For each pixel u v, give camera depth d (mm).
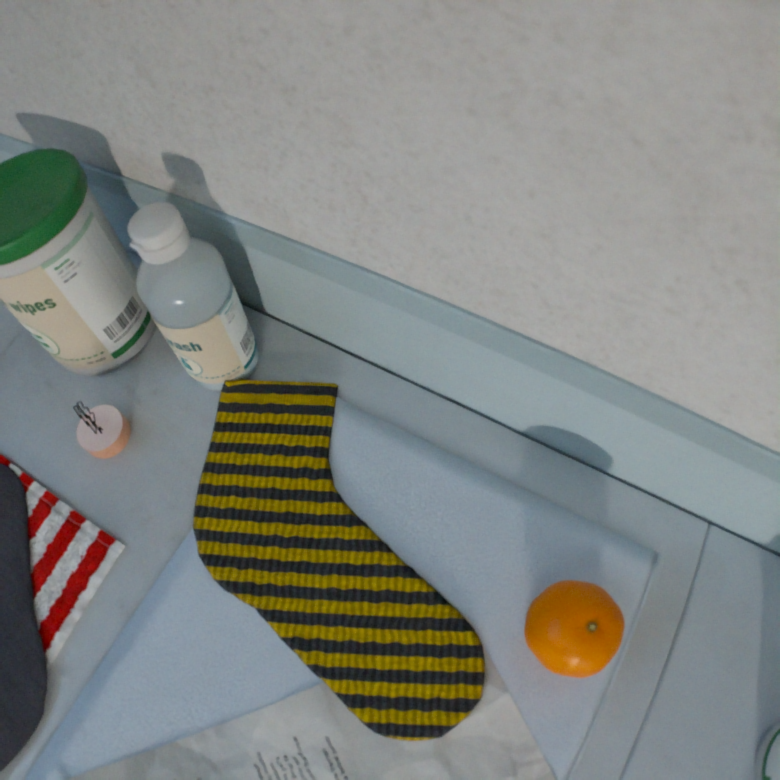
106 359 407
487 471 374
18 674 295
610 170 189
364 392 410
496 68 179
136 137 331
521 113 189
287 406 398
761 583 324
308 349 430
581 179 200
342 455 383
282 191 304
